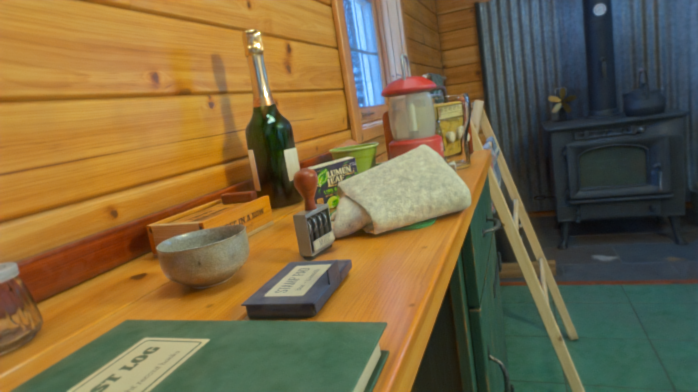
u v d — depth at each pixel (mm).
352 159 766
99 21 635
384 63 2330
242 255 469
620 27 3042
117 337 333
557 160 2671
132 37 687
